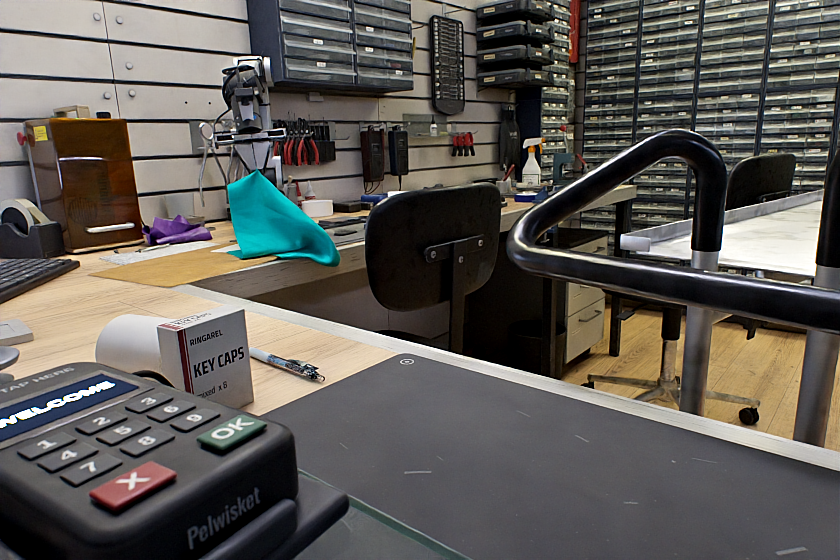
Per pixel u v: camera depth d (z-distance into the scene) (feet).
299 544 0.639
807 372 1.743
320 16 5.946
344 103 6.980
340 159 7.047
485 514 1.141
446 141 8.605
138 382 0.812
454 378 1.800
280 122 6.098
